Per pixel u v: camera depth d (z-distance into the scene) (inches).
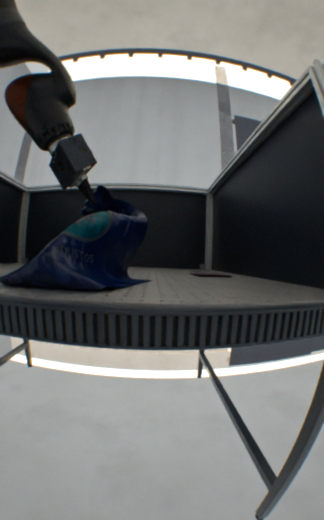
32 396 35.15
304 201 17.30
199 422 34.04
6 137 41.31
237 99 53.88
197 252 52.06
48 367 49.31
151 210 50.46
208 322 8.10
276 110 17.96
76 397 38.76
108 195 19.59
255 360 55.11
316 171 15.01
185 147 53.49
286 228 20.70
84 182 15.43
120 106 51.37
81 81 49.63
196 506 15.50
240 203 33.53
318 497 12.54
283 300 9.96
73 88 11.87
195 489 18.47
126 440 28.28
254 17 28.88
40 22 26.93
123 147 52.21
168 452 26.12
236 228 35.52
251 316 8.22
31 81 9.43
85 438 27.10
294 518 10.76
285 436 26.97
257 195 27.31
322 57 35.15
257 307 8.85
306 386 42.25
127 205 20.18
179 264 51.74
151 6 28.70
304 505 12.14
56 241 10.91
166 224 50.99
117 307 8.15
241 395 42.68
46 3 21.32
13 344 51.97
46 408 32.62
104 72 50.05
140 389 45.50
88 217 14.35
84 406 36.17
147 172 53.07
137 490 18.02
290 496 14.32
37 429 26.06
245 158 29.89
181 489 18.54
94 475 19.57
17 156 48.98
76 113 50.38
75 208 48.46
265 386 45.47
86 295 9.69
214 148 54.10
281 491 11.51
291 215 19.65
